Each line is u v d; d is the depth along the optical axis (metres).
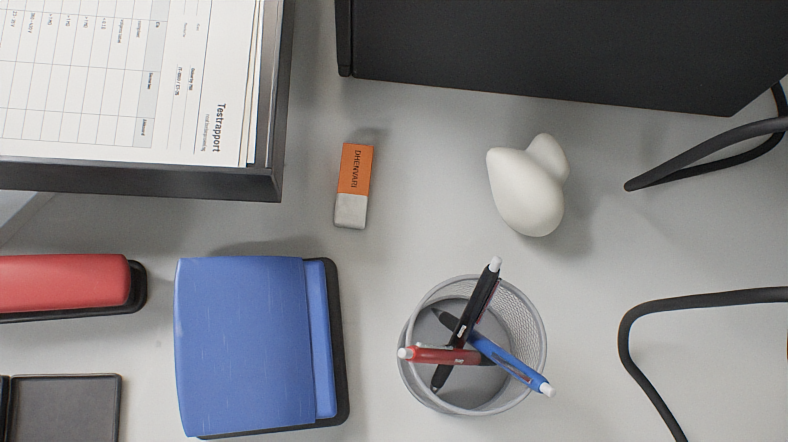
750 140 0.584
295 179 0.556
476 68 0.532
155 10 0.504
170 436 0.511
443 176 0.563
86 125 0.483
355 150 0.550
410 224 0.553
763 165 0.580
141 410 0.514
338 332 0.517
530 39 0.485
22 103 0.484
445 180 0.562
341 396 0.508
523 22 0.465
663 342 0.545
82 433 0.506
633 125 0.581
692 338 0.547
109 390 0.513
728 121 0.586
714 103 0.554
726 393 0.540
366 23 0.484
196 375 0.451
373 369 0.529
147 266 0.536
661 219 0.566
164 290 0.533
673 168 0.439
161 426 0.512
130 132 0.484
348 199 0.542
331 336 0.516
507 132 0.574
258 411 0.459
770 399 0.541
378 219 0.553
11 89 0.486
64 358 0.518
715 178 0.575
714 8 0.432
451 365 0.488
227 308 0.466
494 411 0.431
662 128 0.582
